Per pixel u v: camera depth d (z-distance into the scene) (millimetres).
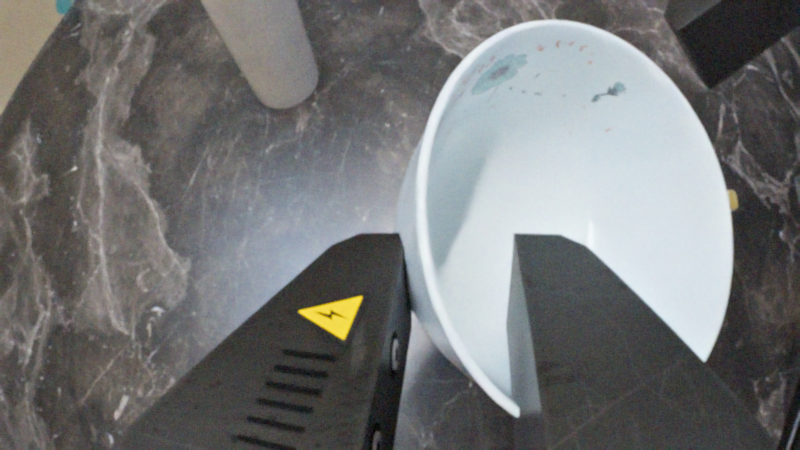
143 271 310
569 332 67
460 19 364
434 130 78
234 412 56
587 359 62
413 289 92
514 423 79
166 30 376
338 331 71
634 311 70
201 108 348
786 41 365
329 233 315
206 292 305
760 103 340
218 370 63
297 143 335
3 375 283
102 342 295
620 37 358
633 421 50
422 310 90
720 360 278
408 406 281
